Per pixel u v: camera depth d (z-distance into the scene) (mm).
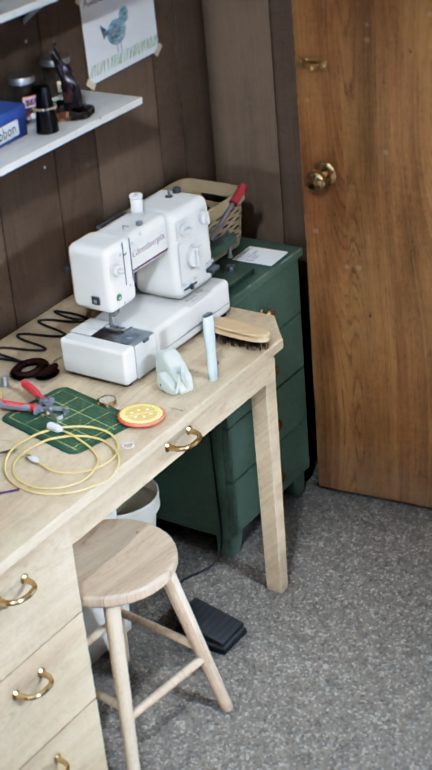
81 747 2963
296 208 3910
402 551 3820
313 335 3883
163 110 3739
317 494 4087
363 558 3806
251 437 3762
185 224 3206
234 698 3361
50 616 2783
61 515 2724
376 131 3531
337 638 3526
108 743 3254
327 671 3421
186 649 3532
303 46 3513
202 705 3347
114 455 2887
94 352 3130
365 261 3711
